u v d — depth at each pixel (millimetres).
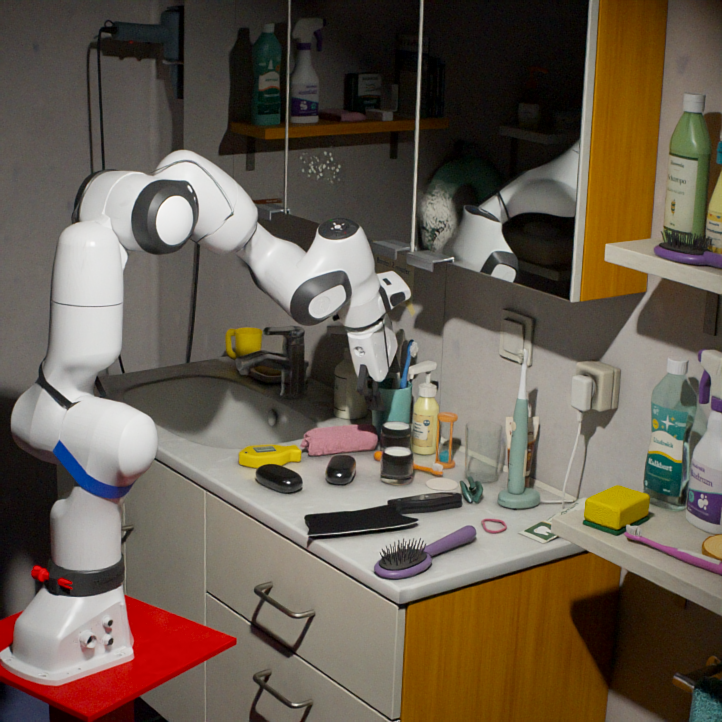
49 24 3418
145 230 2196
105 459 2241
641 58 2278
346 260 2529
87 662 2348
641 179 2351
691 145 2161
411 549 2373
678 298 2377
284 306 2550
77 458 2265
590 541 2265
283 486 2639
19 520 3751
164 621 2514
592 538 2260
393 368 2796
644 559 2183
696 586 2100
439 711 2425
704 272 2080
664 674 2545
